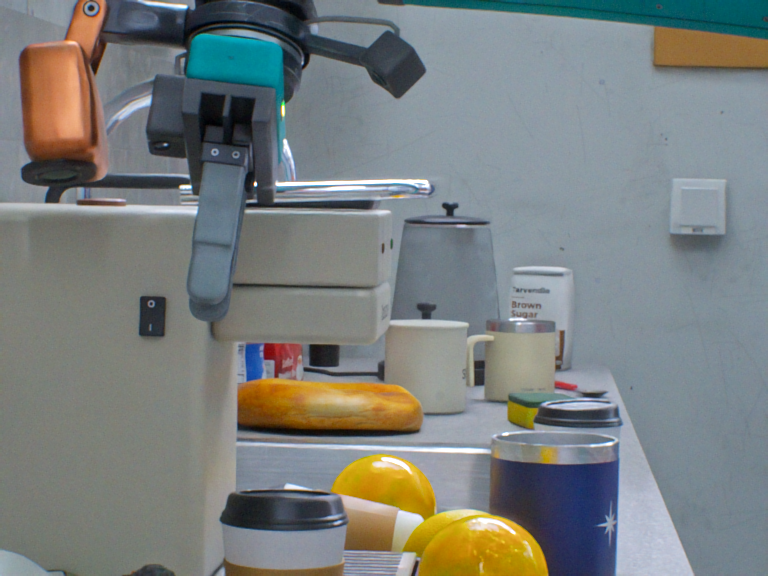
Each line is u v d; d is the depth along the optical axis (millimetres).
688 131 3432
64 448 1286
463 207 3459
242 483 2297
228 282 1173
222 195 1178
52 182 1224
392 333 2642
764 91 3422
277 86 1170
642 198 3441
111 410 1283
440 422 2553
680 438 3455
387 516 1495
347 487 1555
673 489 3459
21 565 1143
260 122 1157
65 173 1212
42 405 1285
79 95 1190
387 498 1543
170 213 1279
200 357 1281
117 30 1225
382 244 1301
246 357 2674
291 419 2385
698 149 3432
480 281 3037
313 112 3467
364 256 1285
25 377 1285
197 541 1286
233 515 1148
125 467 1284
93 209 1284
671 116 3432
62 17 2359
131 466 1284
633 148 3438
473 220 3051
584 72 3438
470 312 3024
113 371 1282
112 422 1283
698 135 3431
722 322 3443
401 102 3457
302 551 1139
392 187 1292
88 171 1212
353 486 1552
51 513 1288
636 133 3437
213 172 1182
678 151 3434
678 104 3431
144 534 1285
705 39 3407
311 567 1142
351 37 3457
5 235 1282
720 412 3449
